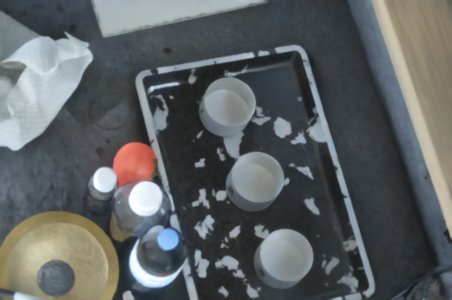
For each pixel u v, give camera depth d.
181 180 1.332
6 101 1.284
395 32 0.916
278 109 1.381
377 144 1.392
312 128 1.378
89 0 1.383
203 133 1.355
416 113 0.906
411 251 1.357
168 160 1.337
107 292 1.239
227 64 1.370
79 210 1.301
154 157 1.288
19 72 1.338
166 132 1.347
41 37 1.301
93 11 1.380
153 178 1.328
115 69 1.362
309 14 1.430
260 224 1.332
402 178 1.384
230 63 1.370
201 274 1.302
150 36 1.383
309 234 1.339
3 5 1.362
